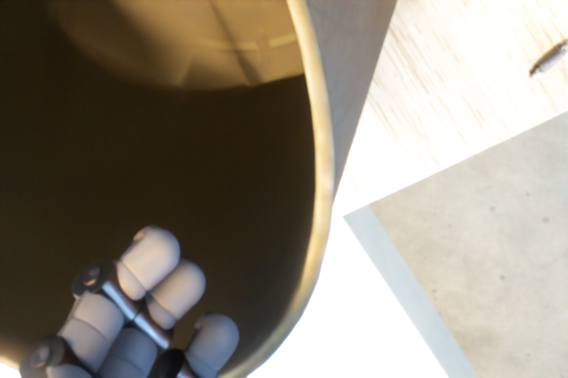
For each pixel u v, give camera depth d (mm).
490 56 459
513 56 454
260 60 400
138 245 173
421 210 1518
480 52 460
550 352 1559
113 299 169
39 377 150
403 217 1536
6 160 309
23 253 279
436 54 468
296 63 399
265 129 359
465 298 1567
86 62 377
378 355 1351
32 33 361
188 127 369
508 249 1495
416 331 1500
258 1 392
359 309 1365
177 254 177
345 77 197
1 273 269
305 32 164
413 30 467
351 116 211
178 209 314
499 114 471
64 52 370
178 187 328
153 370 191
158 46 394
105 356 166
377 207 1544
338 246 1397
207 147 354
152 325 183
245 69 402
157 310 184
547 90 456
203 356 189
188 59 397
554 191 1419
